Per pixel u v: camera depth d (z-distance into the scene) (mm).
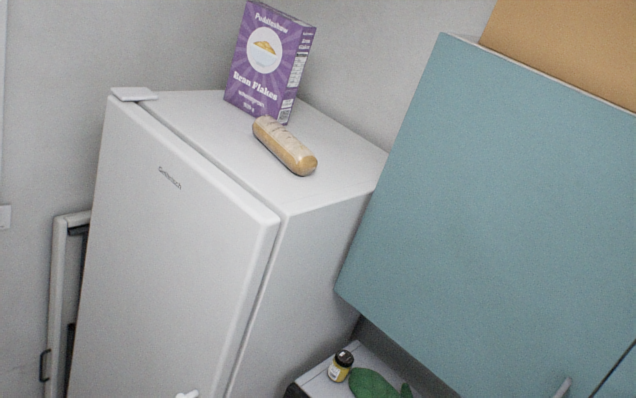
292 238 1089
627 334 931
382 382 1503
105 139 1304
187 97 1400
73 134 1553
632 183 886
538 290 1019
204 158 1134
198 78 1793
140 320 1347
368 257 1270
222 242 1076
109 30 1465
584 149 924
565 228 967
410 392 1506
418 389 1627
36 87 1398
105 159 1321
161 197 1190
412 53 1454
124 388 1470
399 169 1173
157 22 1563
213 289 1123
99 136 1623
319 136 1460
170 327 1260
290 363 1460
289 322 1306
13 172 1477
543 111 957
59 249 1667
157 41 1598
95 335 1530
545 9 973
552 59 976
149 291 1294
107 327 1472
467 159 1066
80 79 1478
